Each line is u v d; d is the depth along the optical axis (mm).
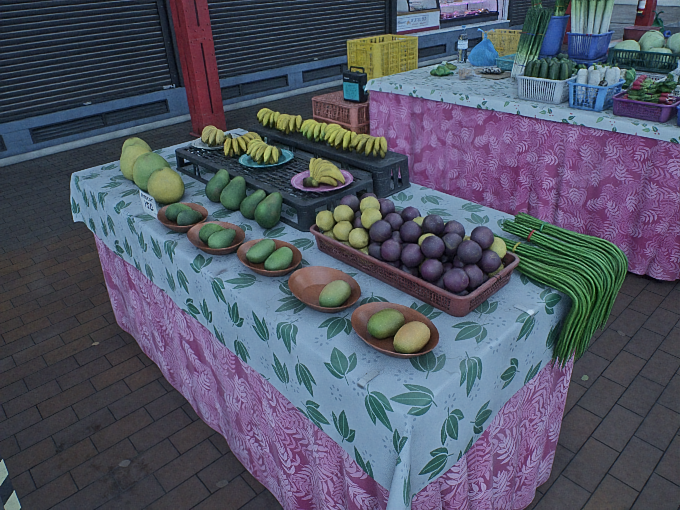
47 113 5713
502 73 3978
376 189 1954
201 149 2433
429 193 1983
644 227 2820
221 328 1575
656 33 3256
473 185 3613
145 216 1918
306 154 2472
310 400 1281
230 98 7144
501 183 3434
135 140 2370
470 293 1242
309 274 1448
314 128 2166
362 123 4326
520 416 1482
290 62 7719
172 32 6280
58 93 5714
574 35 3444
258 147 2052
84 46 5730
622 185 2842
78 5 5545
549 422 1670
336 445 1326
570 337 1387
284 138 2296
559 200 3159
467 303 1256
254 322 1388
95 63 5878
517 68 3626
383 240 1430
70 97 5817
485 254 1324
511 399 1386
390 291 1399
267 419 1592
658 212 2737
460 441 1180
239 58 7120
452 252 1354
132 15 5969
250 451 1810
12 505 1836
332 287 1313
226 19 6791
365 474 1252
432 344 1153
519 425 1493
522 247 1514
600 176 2921
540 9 3556
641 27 5524
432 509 1266
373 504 1330
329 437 1326
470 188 3647
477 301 1295
